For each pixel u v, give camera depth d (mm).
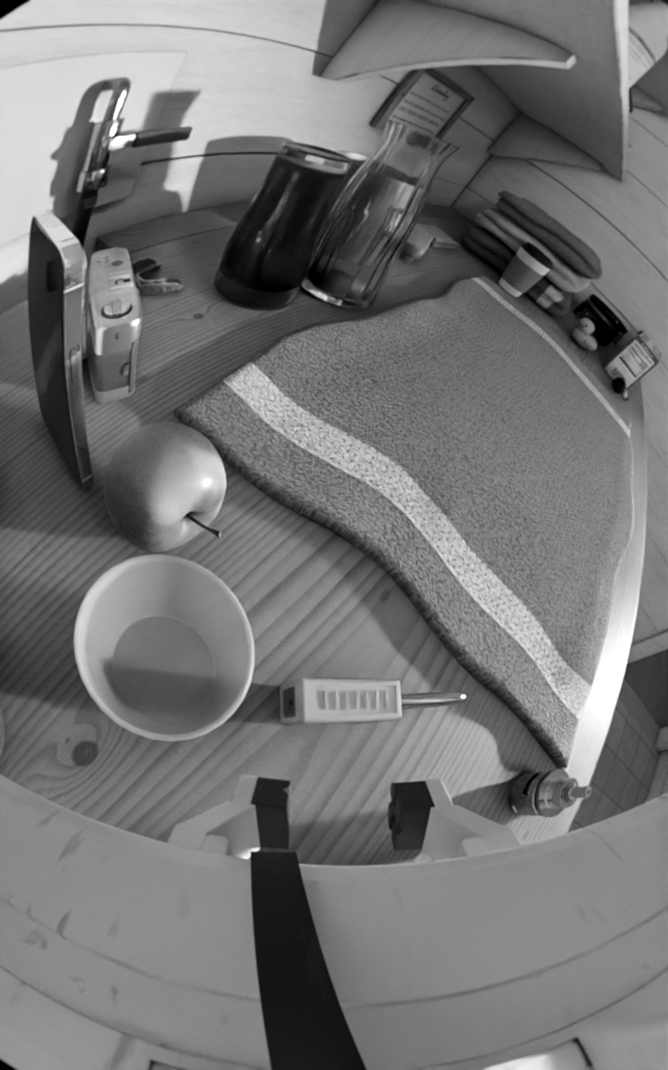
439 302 437
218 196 372
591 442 460
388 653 234
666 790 1374
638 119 290
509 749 238
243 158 328
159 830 142
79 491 194
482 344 434
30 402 196
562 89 186
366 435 290
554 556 327
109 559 189
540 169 629
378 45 157
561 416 448
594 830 61
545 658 277
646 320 754
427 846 92
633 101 231
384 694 182
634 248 635
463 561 279
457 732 229
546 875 51
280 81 210
